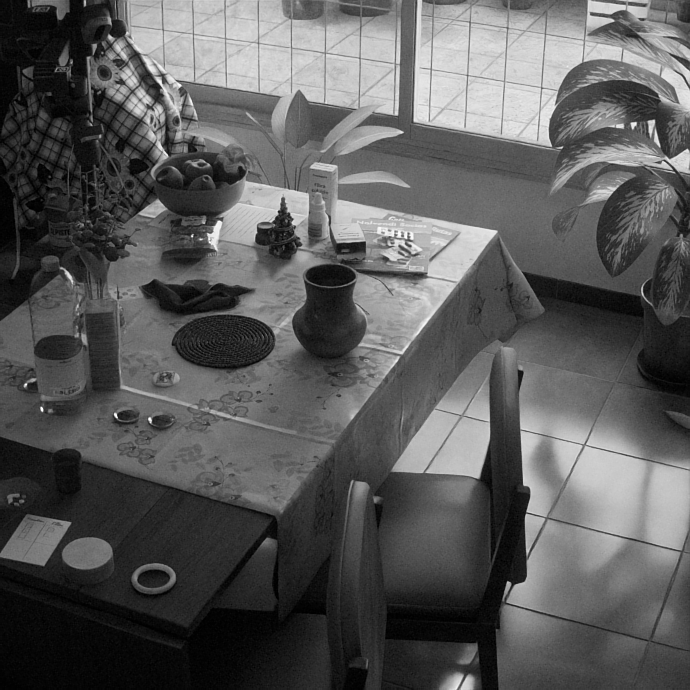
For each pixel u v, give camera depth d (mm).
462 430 4204
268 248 3529
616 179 4333
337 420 2875
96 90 4469
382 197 5005
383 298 3319
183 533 2558
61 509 2611
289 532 2673
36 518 2580
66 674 2497
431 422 4238
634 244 3930
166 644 2344
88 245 2904
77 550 2453
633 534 3779
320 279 3079
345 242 3513
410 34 4678
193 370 3036
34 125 4572
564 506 3887
